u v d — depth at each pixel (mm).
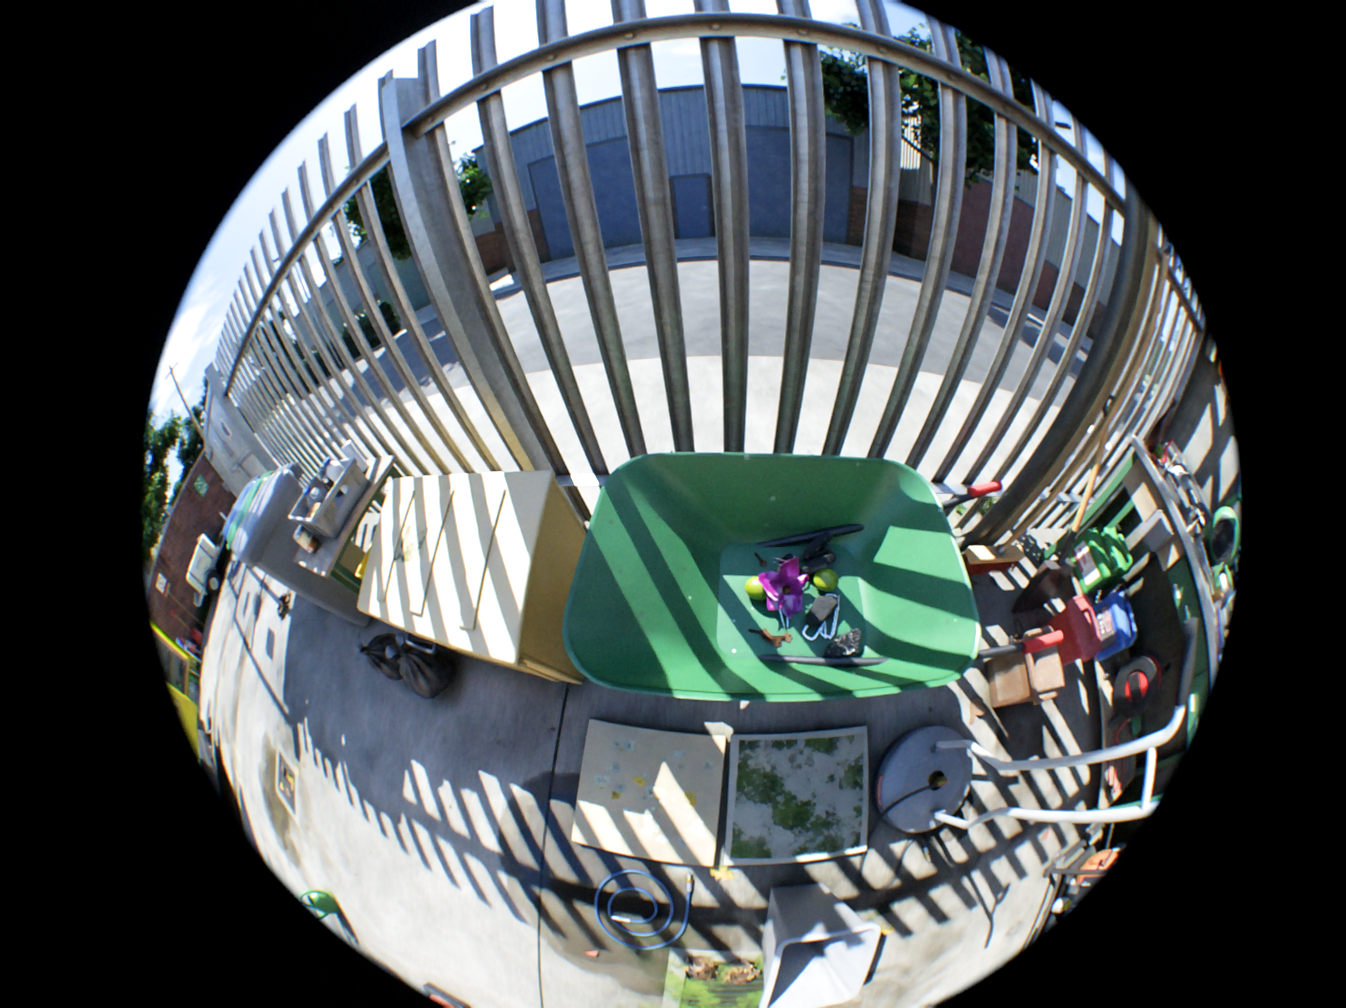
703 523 916
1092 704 529
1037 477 659
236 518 553
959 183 272
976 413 720
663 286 600
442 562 754
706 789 755
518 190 403
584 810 714
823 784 720
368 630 1129
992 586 1043
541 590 791
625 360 755
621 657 595
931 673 479
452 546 770
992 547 923
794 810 681
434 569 748
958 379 655
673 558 820
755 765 789
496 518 782
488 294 599
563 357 758
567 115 273
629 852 626
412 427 970
